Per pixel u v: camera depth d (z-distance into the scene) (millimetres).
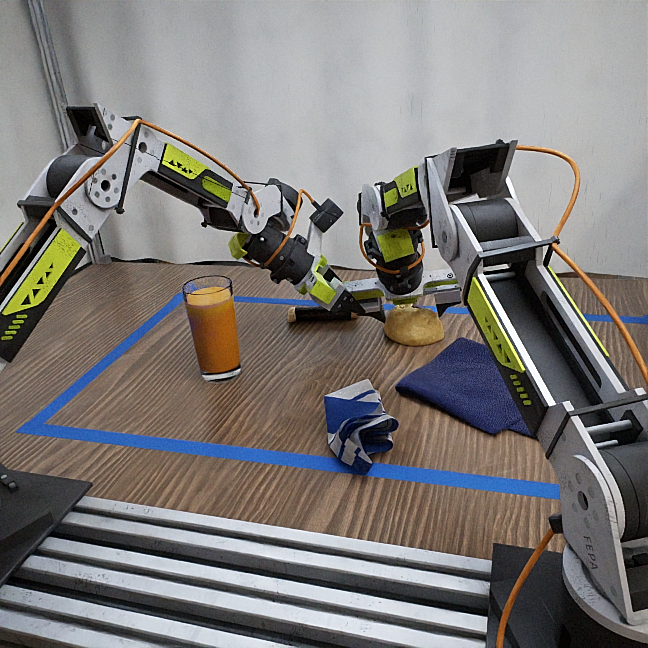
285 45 1150
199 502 699
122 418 863
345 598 521
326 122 1202
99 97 1301
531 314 539
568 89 1056
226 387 916
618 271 1168
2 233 1204
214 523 610
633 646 381
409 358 951
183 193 825
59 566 576
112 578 558
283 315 1123
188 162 741
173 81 1247
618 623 381
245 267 1356
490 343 510
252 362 977
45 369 1007
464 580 528
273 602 531
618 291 1108
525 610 473
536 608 474
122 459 780
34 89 1273
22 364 1029
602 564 392
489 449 744
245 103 1214
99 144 707
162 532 605
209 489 718
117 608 563
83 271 1412
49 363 1025
